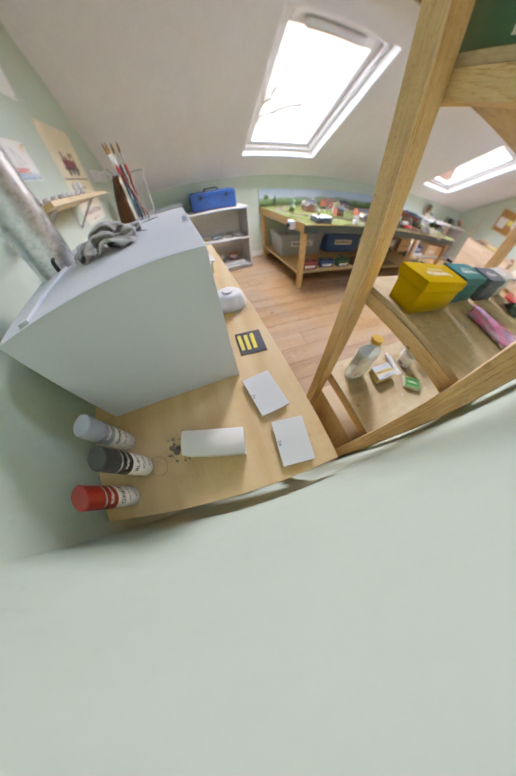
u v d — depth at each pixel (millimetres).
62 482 276
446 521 55
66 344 226
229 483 393
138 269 194
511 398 127
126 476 394
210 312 311
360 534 89
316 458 414
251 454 424
